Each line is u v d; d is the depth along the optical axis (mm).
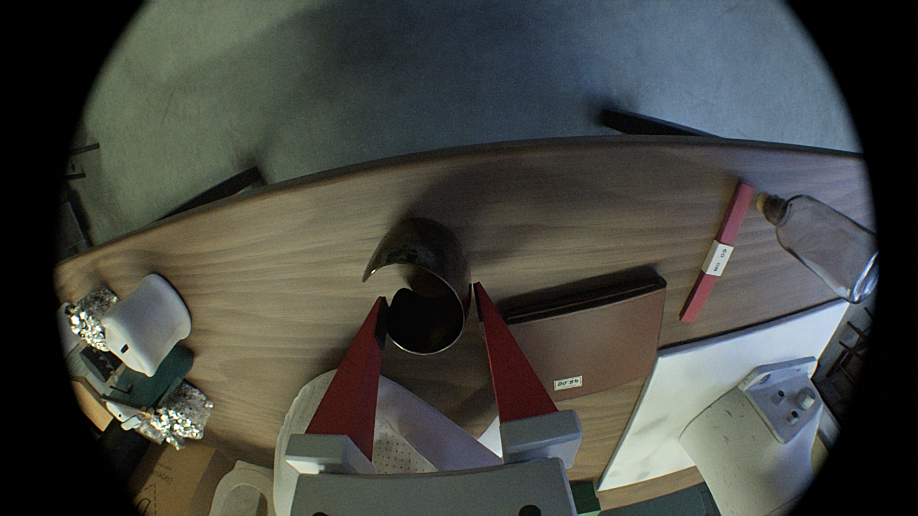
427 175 169
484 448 168
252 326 232
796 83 649
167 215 546
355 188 173
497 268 196
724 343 216
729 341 215
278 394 279
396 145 889
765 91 695
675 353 221
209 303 223
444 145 887
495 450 244
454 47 747
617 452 306
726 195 163
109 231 1049
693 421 275
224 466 409
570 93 796
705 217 172
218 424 348
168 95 757
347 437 97
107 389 455
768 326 212
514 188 171
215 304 223
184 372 238
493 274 198
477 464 150
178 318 215
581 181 167
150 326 181
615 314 188
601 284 199
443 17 703
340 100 820
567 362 209
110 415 438
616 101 794
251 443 362
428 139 879
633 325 192
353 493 76
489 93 810
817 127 708
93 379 421
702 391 249
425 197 175
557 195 172
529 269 195
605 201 172
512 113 835
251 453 385
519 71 774
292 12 672
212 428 361
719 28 625
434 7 688
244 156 896
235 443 375
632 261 190
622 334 195
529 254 190
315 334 230
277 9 661
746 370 238
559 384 220
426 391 257
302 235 188
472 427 284
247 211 180
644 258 189
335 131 866
